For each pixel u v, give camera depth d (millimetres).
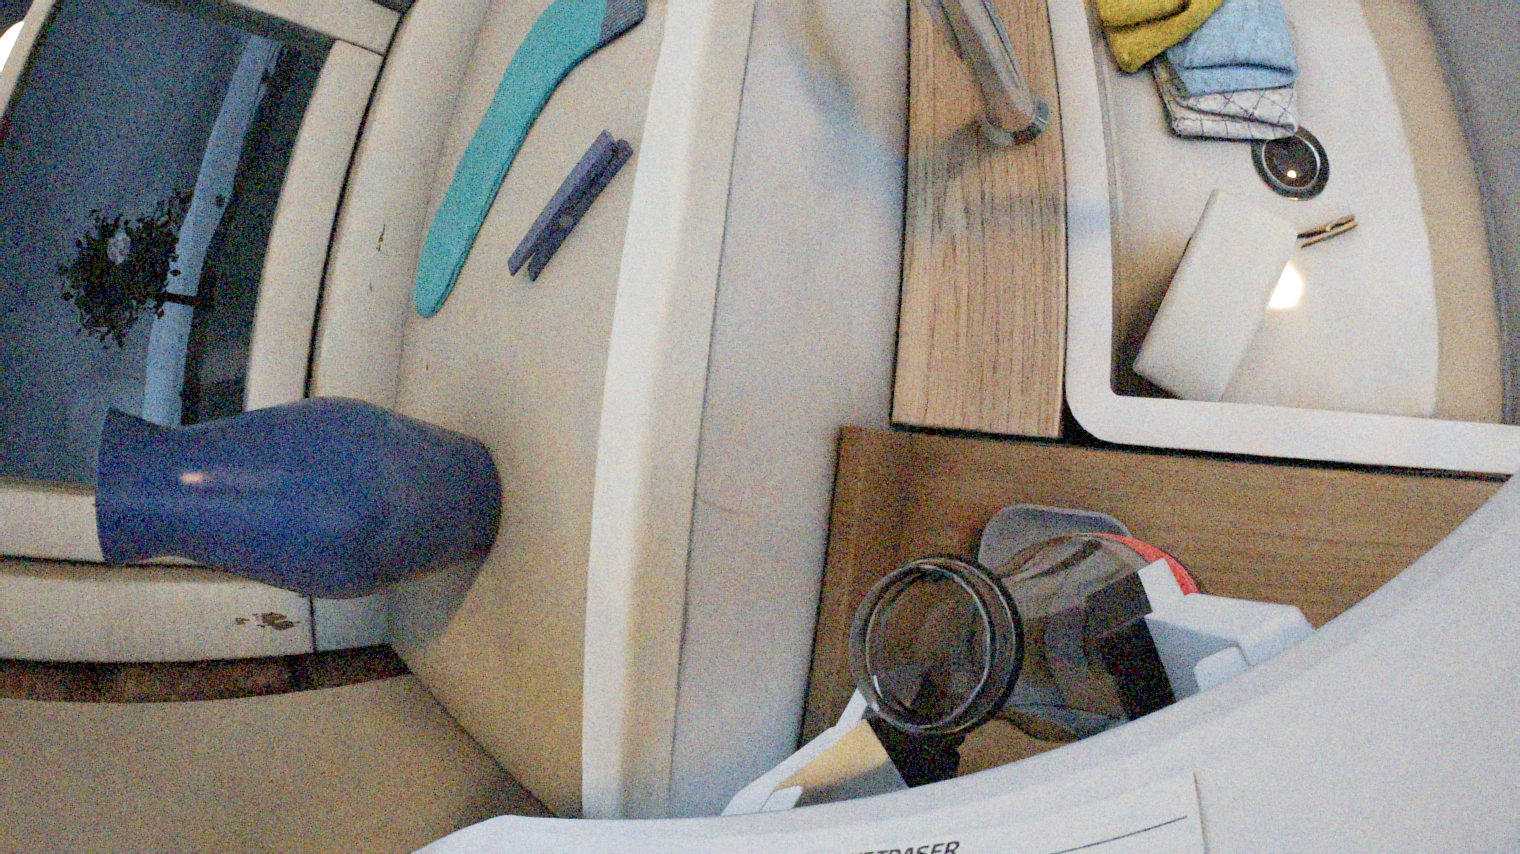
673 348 192
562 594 206
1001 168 334
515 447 233
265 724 200
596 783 188
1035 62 321
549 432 218
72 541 166
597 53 234
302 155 282
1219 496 244
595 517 197
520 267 226
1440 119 248
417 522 194
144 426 125
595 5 236
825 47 290
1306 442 222
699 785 235
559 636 206
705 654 235
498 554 236
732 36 203
